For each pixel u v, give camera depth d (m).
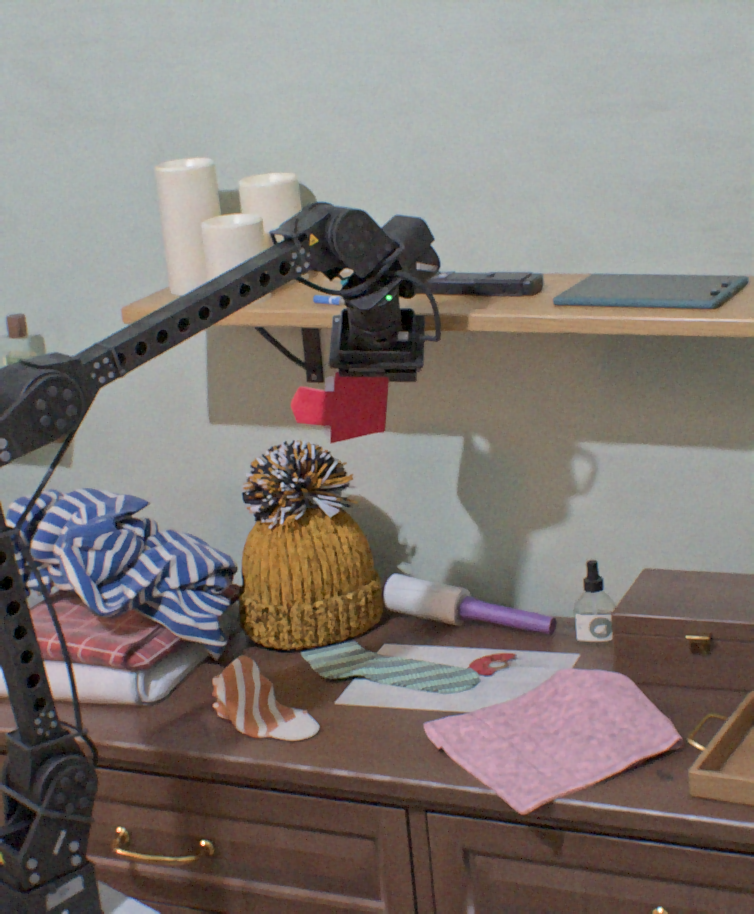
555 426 2.478
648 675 2.297
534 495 2.520
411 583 2.535
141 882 2.347
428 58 2.398
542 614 2.569
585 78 2.323
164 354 2.691
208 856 2.292
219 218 2.420
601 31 2.298
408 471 2.587
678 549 2.459
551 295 2.296
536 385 2.472
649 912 2.063
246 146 2.540
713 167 2.291
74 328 2.741
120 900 2.075
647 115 2.305
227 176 2.565
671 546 2.462
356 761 2.174
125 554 2.430
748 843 1.981
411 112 2.429
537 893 2.115
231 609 2.589
